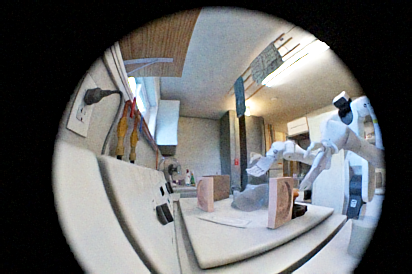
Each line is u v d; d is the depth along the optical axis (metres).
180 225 0.362
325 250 0.162
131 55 0.267
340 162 1.304
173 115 1.778
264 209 0.446
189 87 1.698
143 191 0.168
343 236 0.180
